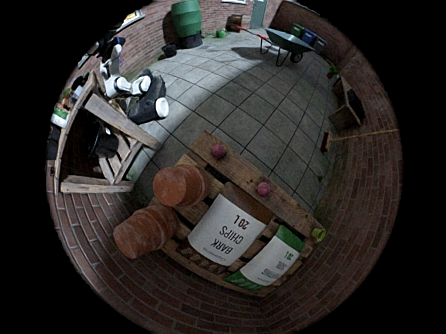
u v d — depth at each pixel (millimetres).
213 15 733
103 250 195
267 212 543
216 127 937
